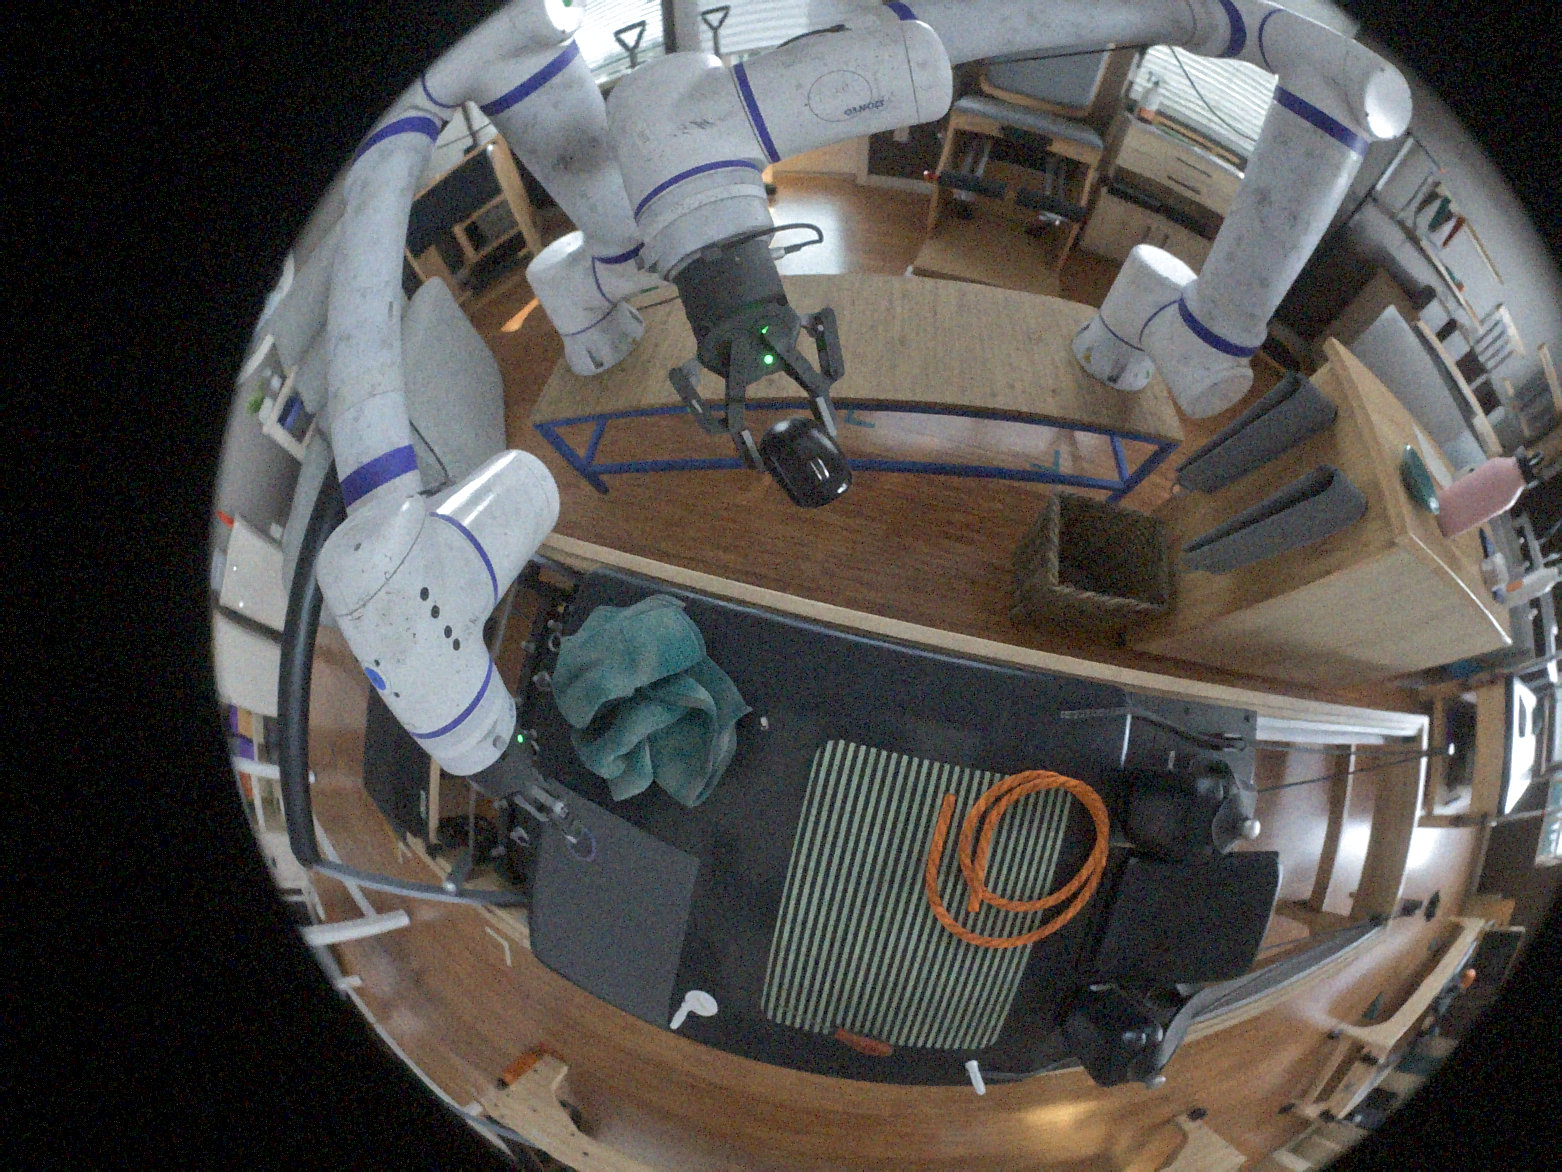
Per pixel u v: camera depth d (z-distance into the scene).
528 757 0.246
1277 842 0.903
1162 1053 0.218
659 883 0.346
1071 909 0.380
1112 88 0.871
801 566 1.005
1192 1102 0.524
